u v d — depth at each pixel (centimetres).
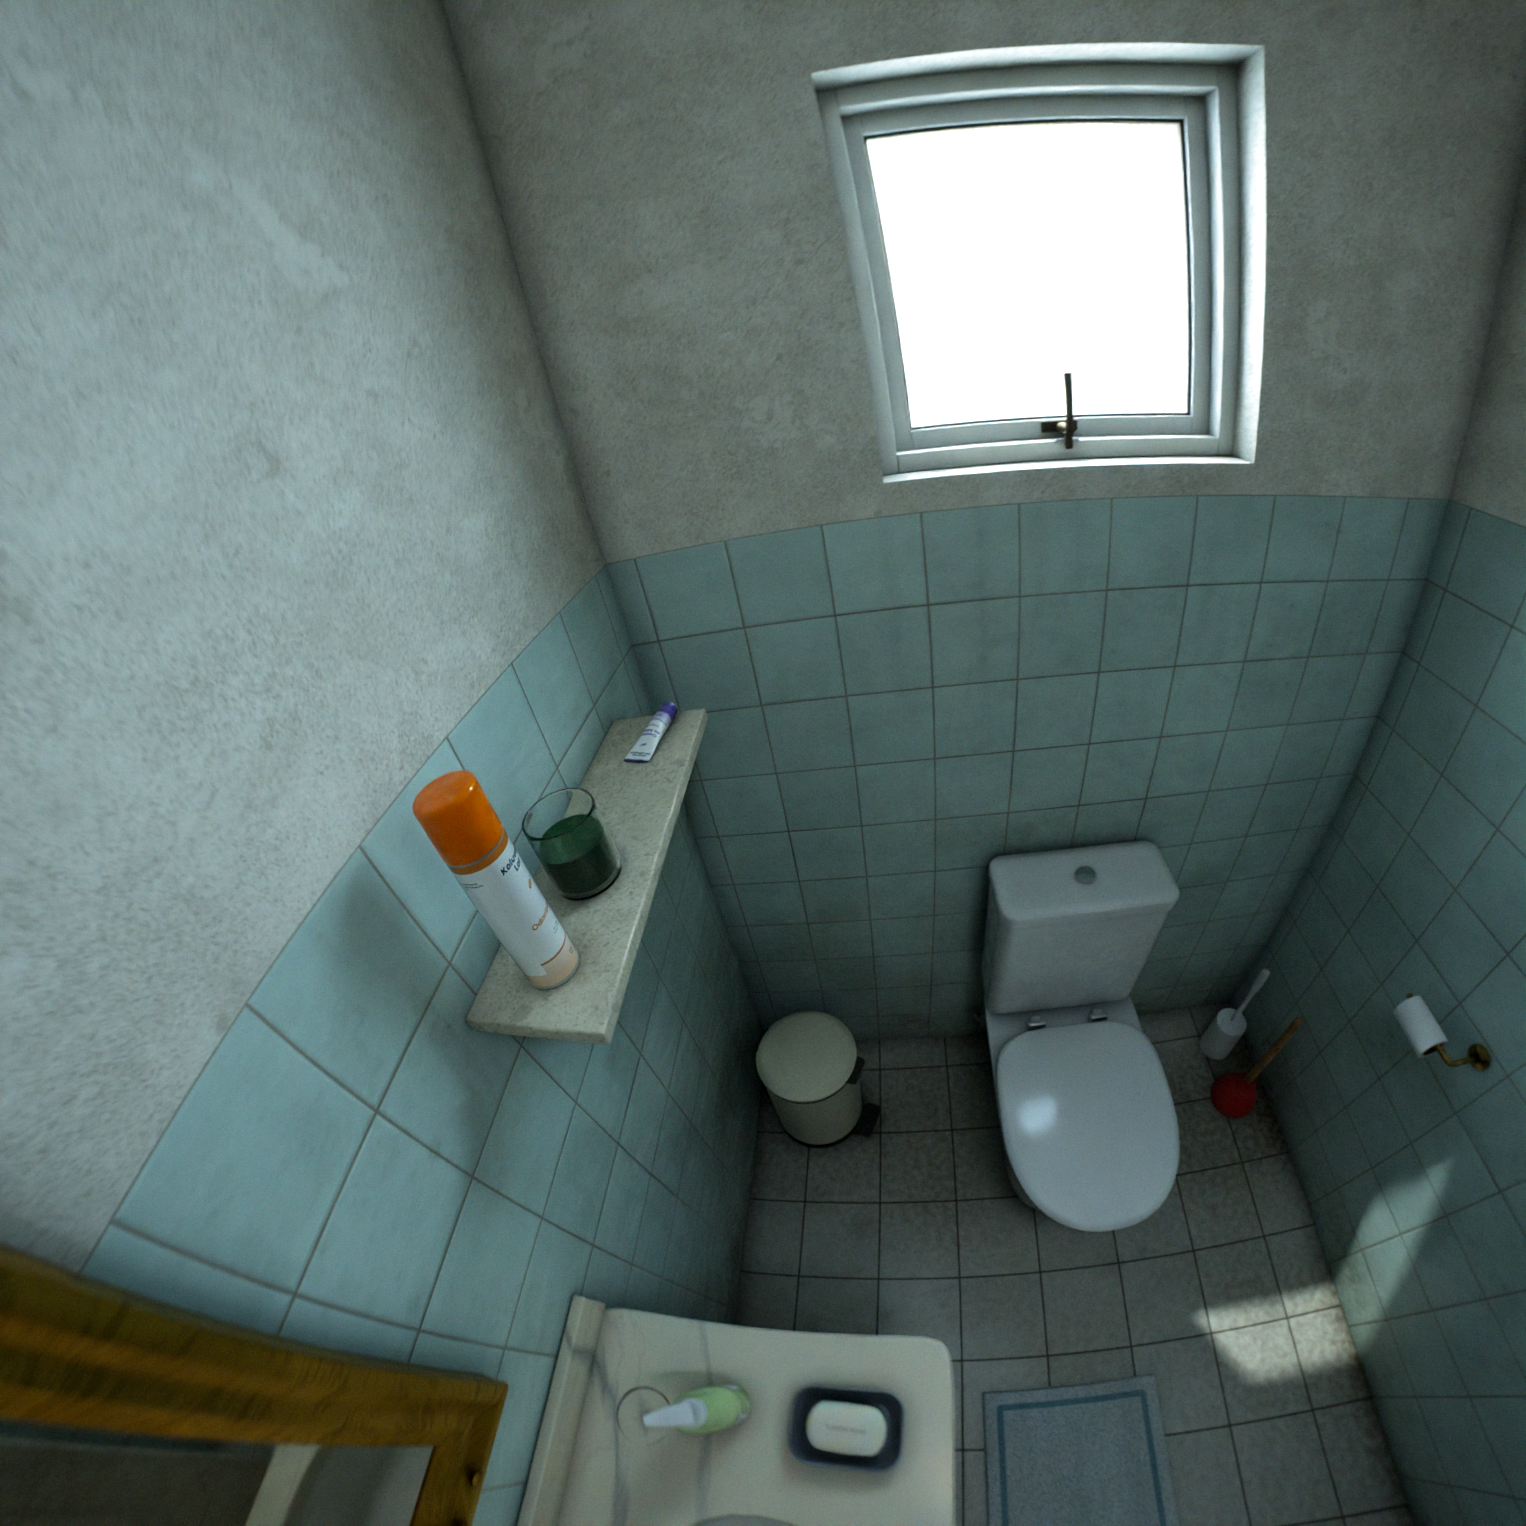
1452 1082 60.5
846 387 71.6
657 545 89.4
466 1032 50.3
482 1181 47.7
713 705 106.1
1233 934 125.9
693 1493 40.4
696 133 52.5
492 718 60.5
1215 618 81.1
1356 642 76.8
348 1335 28.6
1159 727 95.2
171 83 18.3
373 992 40.3
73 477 19.6
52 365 17.3
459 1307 39.8
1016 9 37.5
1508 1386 35.5
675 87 48.7
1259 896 116.8
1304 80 33.5
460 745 54.9
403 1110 40.6
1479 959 58.5
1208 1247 96.1
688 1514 38.6
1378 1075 79.2
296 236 31.2
